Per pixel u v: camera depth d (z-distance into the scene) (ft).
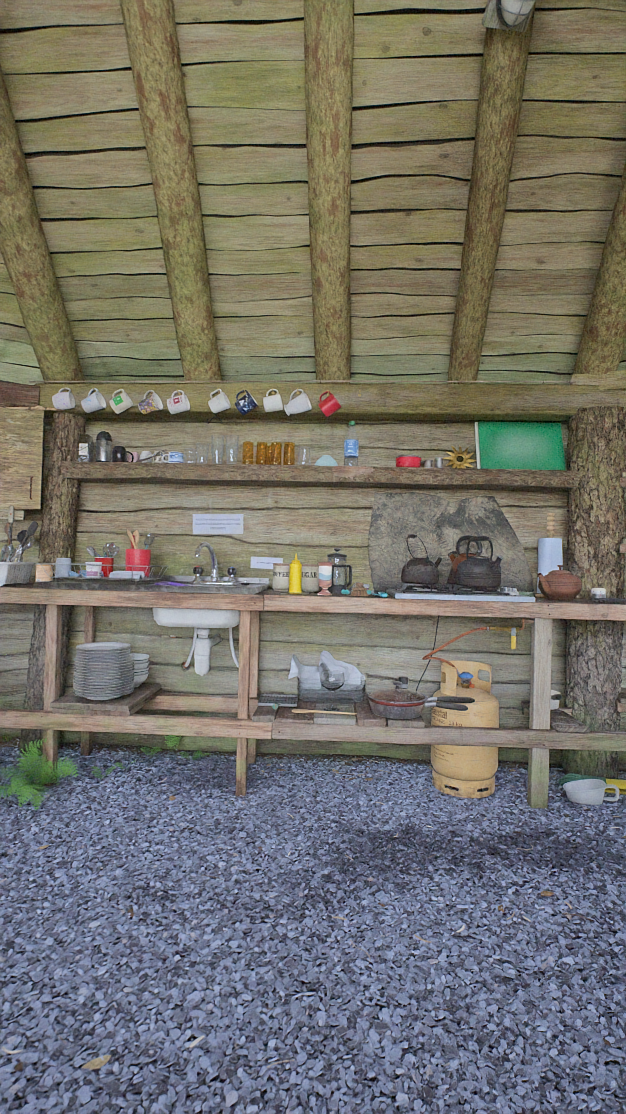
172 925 5.347
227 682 10.345
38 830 7.207
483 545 9.998
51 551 9.930
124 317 9.599
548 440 9.989
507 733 8.119
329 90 6.328
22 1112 3.453
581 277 8.765
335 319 8.850
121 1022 4.178
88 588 8.413
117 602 8.388
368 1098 3.618
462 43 6.369
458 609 8.177
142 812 7.770
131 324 9.715
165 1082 3.700
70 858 6.466
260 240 8.410
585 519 9.375
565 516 10.147
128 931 5.231
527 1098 3.631
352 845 7.005
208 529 10.387
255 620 9.827
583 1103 3.610
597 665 9.218
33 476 9.607
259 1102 3.572
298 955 4.990
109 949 5.005
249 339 9.915
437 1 6.069
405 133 7.168
